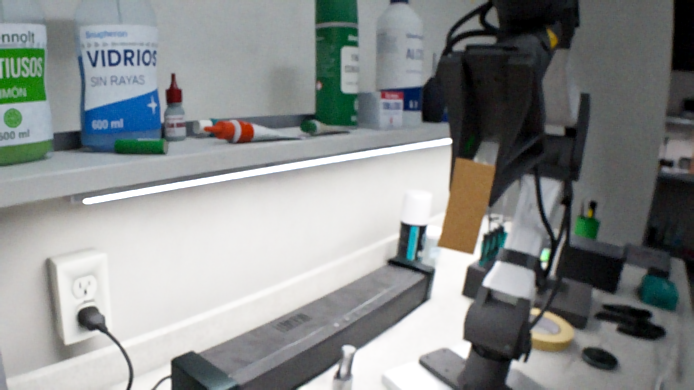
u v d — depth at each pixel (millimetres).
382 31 662
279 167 467
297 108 748
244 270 762
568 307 620
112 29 393
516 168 310
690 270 2095
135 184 378
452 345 626
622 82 1014
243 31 650
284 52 704
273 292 759
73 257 559
